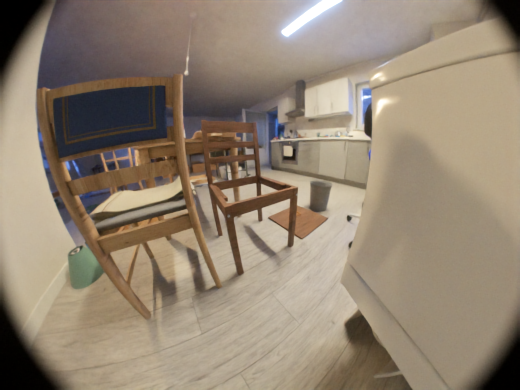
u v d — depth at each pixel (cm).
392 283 12.1
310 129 308.1
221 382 15.1
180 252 71.2
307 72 230.5
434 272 6.7
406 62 7.0
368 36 93.4
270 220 114.6
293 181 248.9
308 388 13.6
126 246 27.0
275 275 59.8
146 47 91.5
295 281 55.5
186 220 40.7
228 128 79.8
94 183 18.0
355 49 128.8
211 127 73.1
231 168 104.6
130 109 19.3
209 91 305.8
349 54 145.2
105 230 23.6
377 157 15.7
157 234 34.3
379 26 69.7
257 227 104.2
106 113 15.4
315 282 53.6
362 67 161.6
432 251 7.6
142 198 40.7
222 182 83.9
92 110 12.6
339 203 143.4
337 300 42.4
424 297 6.9
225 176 268.6
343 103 196.8
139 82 18.3
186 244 79.5
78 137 11.7
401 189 12.2
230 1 64.6
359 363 16.9
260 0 67.1
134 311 28.4
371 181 17.4
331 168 229.4
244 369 20.0
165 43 100.5
